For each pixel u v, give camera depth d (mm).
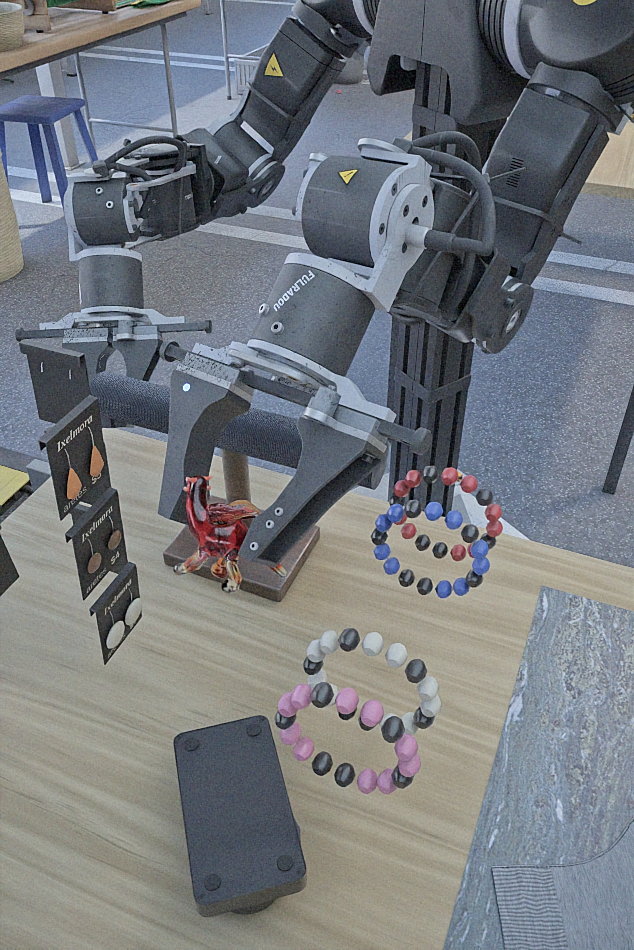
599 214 3332
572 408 2223
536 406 2232
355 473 407
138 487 813
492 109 648
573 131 552
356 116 4488
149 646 655
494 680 627
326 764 456
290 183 3647
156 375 2371
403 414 945
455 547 592
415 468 966
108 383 667
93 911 495
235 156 809
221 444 638
